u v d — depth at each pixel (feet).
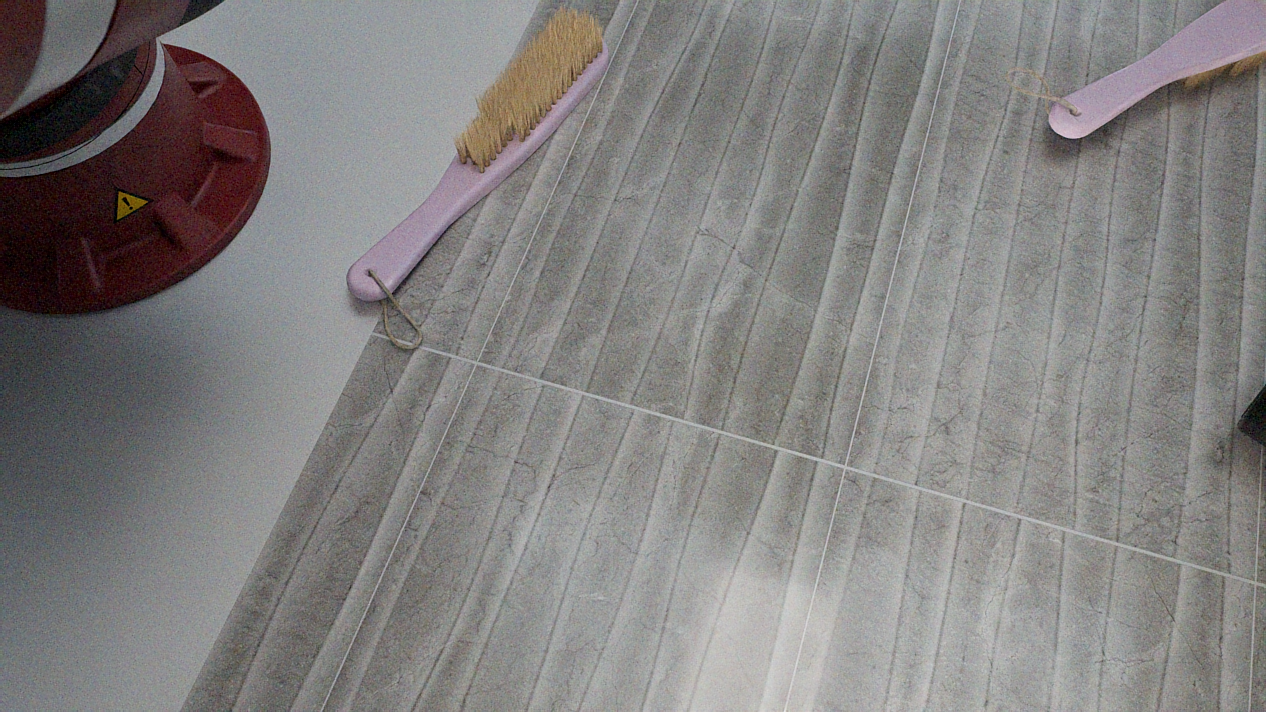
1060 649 1.814
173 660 1.824
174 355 2.108
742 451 1.993
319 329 2.134
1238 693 1.777
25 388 2.075
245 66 2.470
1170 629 1.829
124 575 1.896
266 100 2.420
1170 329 2.111
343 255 2.218
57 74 0.932
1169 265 2.183
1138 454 1.984
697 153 2.330
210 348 2.115
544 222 2.245
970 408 2.032
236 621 1.847
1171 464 1.974
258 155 2.301
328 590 1.872
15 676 1.813
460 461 1.987
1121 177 2.291
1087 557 1.891
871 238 2.220
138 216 2.149
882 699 1.777
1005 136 2.347
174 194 2.182
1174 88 2.409
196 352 2.110
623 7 2.541
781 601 1.857
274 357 2.104
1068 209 2.252
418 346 2.105
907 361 2.081
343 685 1.794
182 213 2.181
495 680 1.797
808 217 2.247
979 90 2.410
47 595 1.879
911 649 1.816
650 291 2.162
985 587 1.866
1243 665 1.799
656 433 2.012
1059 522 1.922
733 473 1.972
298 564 1.895
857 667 1.802
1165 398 2.039
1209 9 2.526
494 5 2.558
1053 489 1.952
